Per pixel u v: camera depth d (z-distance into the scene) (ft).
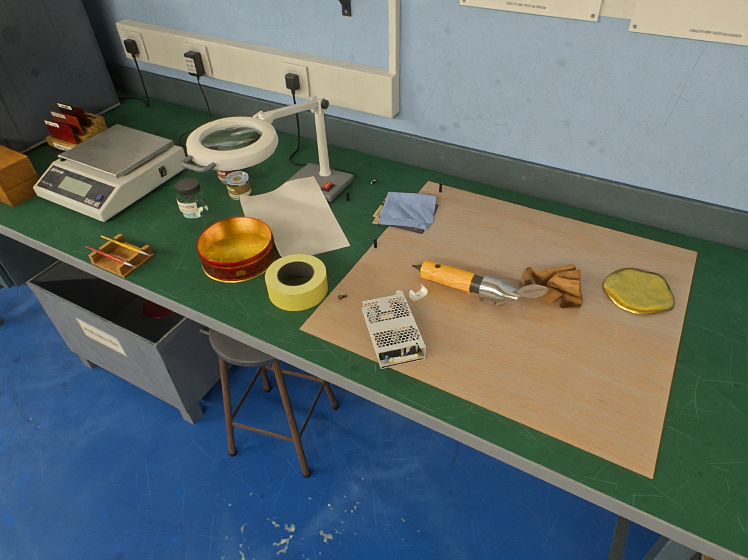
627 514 2.693
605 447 2.871
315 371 3.390
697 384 3.157
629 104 3.841
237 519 5.496
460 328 3.519
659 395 3.098
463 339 3.449
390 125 4.957
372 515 5.480
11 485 5.853
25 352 7.230
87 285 6.726
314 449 6.041
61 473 5.933
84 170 4.672
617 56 3.694
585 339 3.419
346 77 4.687
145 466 5.958
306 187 4.675
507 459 2.924
